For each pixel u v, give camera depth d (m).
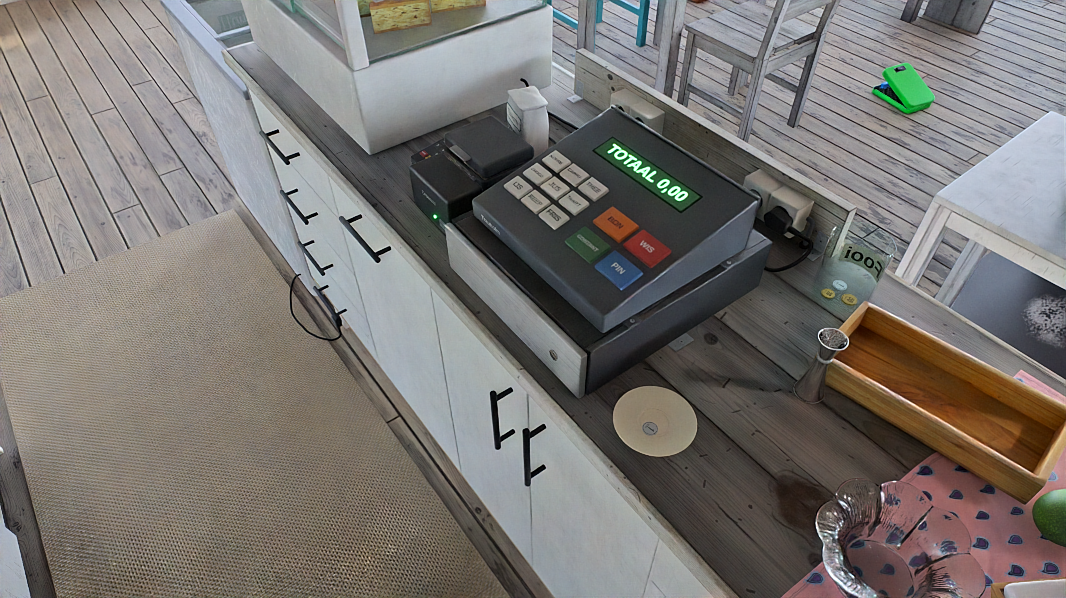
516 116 1.321
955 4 3.983
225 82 2.025
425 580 1.809
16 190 3.000
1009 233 1.242
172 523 1.923
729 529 0.867
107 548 1.875
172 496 1.981
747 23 3.054
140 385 2.256
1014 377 1.029
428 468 2.044
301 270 2.429
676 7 2.918
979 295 2.520
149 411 2.185
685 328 1.082
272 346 2.368
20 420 2.165
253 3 1.606
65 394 2.233
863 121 3.340
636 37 3.873
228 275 2.614
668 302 1.003
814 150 3.174
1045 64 3.719
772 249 1.230
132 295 2.543
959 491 0.901
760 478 0.916
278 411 2.182
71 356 2.343
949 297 1.881
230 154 2.571
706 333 1.094
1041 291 2.532
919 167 3.077
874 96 3.500
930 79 3.616
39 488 2.001
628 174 1.086
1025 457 0.922
